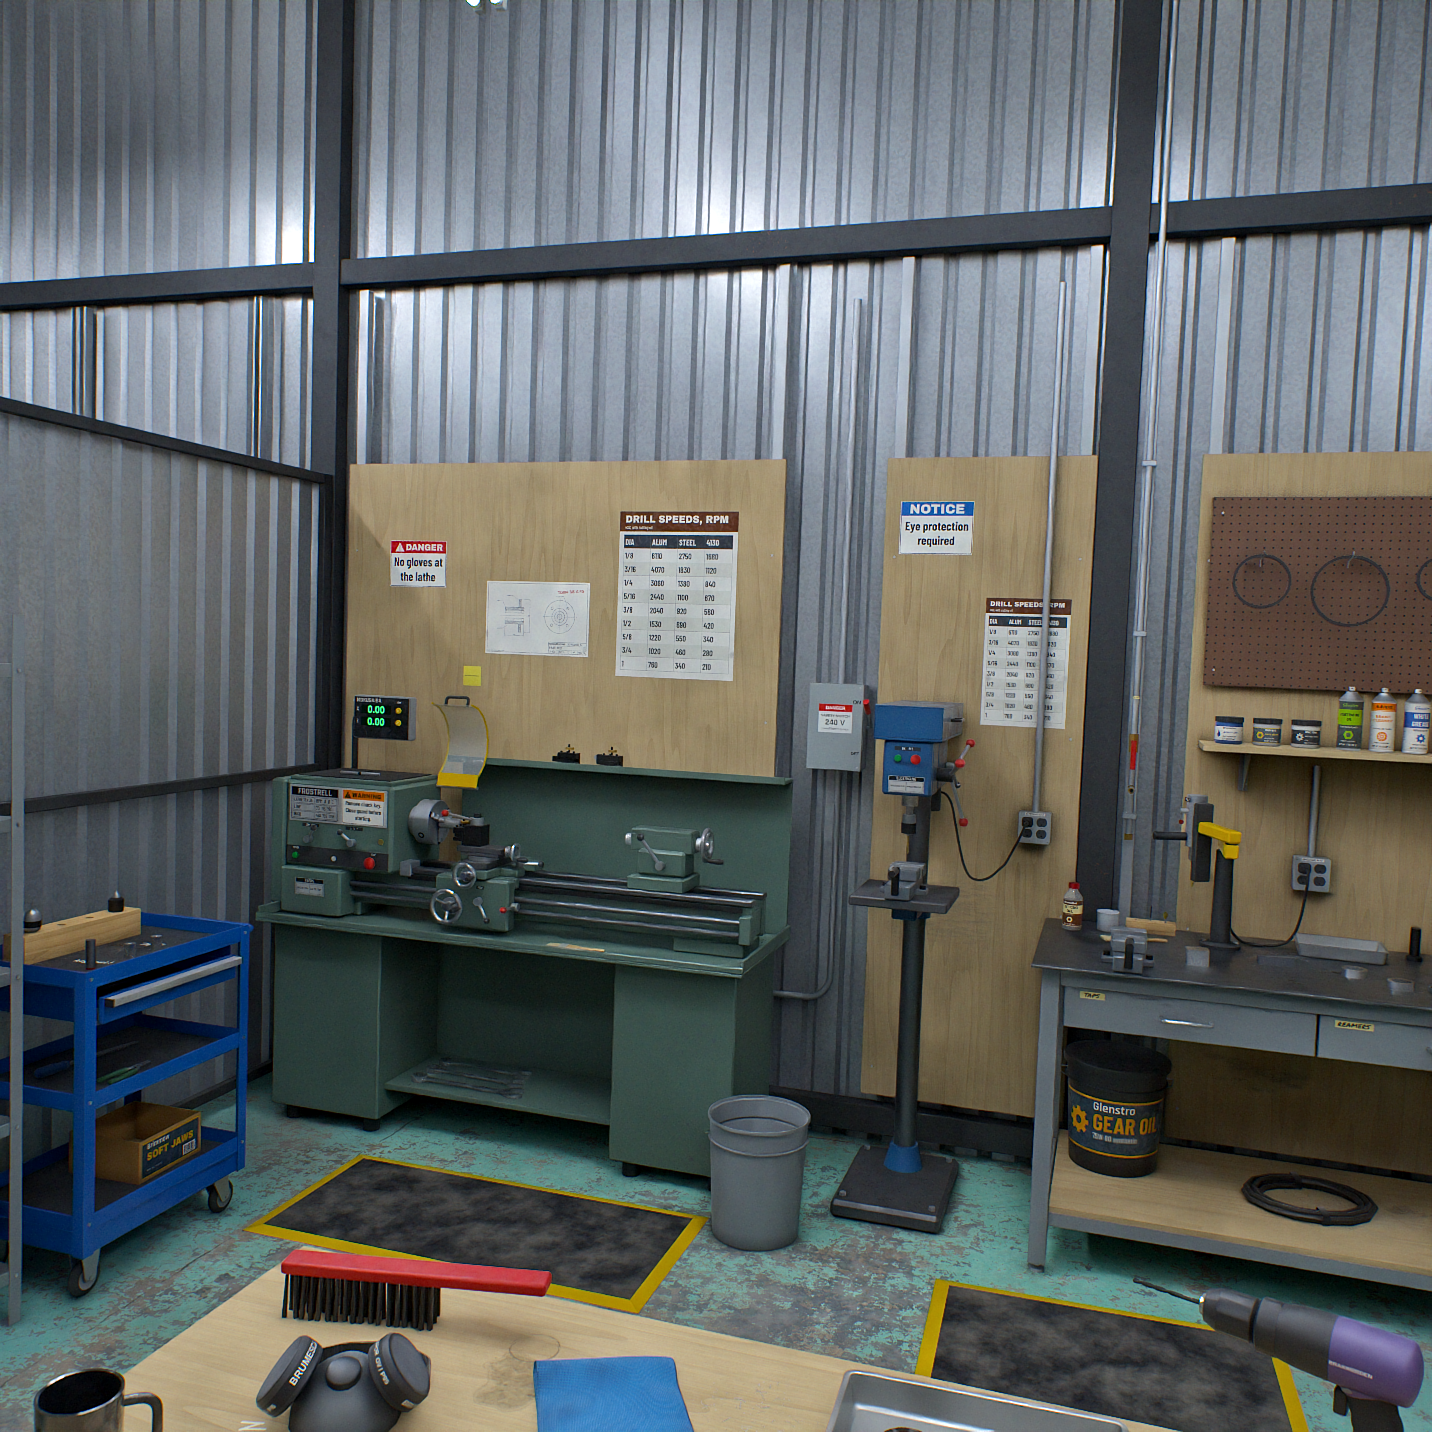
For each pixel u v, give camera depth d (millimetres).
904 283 4317
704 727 4595
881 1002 4437
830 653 4533
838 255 4400
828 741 4429
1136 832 4229
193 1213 3795
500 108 4828
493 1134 4483
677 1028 4052
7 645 3689
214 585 4510
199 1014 4521
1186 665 4157
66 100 5457
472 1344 1534
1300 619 3946
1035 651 4220
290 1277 1594
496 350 4879
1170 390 4134
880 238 4334
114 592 4056
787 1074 4646
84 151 5440
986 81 4270
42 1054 3591
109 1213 3310
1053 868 4234
